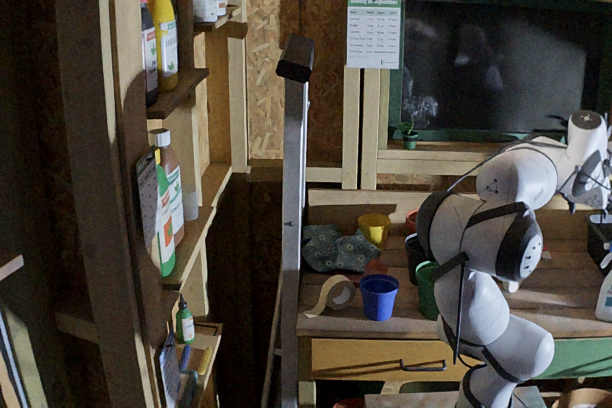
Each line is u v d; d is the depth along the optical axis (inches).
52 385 45.40
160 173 46.70
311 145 81.40
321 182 83.17
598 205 57.24
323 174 79.60
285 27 76.03
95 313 42.10
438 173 78.71
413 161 78.32
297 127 59.95
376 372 64.43
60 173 43.84
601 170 53.10
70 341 49.55
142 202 40.89
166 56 46.84
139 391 44.45
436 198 41.79
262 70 78.16
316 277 71.67
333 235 79.18
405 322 63.21
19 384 42.29
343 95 75.83
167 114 43.59
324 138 80.96
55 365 45.63
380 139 77.61
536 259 38.56
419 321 63.33
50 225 45.92
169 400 47.32
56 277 47.21
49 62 40.81
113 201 38.86
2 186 38.68
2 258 35.56
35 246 42.45
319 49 76.82
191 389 54.47
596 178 50.97
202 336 64.15
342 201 79.94
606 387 93.51
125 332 42.52
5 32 36.75
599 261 71.98
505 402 50.46
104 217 39.32
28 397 42.84
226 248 85.41
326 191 79.57
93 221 39.47
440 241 40.95
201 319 66.54
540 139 52.22
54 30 39.75
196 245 53.79
